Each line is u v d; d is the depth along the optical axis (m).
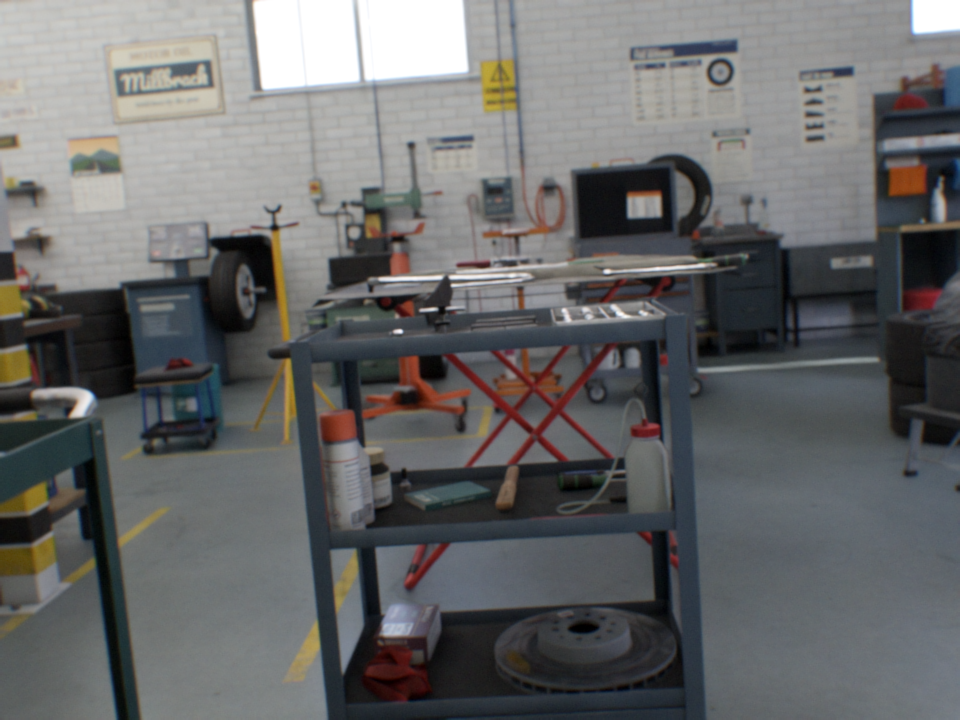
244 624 2.694
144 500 4.174
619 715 1.732
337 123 7.706
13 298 2.908
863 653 2.235
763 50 7.477
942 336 3.470
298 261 7.866
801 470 3.849
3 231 2.880
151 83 7.729
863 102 7.492
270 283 7.818
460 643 2.055
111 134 7.803
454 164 7.698
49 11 7.699
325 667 1.742
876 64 7.450
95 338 7.368
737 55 7.485
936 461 3.532
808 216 7.625
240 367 8.006
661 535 2.116
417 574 2.801
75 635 2.708
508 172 7.692
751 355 7.091
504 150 7.671
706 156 7.602
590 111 7.599
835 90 7.484
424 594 2.817
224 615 2.773
